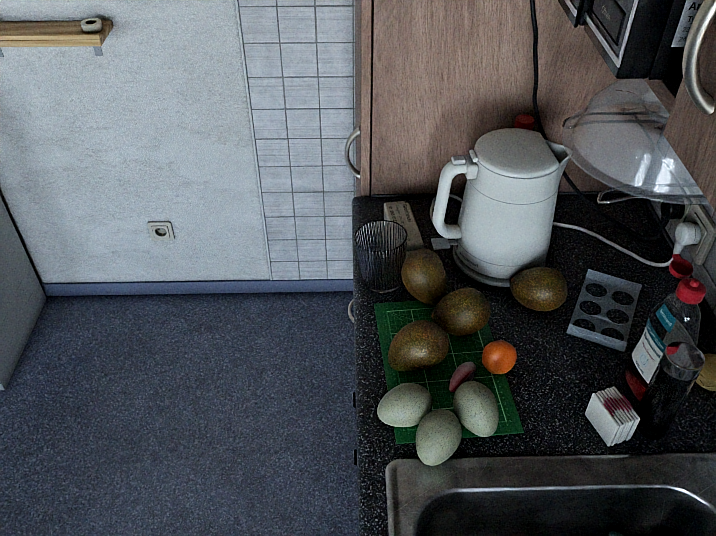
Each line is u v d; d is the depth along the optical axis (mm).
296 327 2356
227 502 1867
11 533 1801
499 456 902
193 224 2270
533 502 886
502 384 989
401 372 1005
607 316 1094
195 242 2324
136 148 2062
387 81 1173
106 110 1971
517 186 1013
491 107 1213
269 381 2180
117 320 2380
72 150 2061
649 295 1131
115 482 1912
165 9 1774
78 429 2044
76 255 2352
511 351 977
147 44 1838
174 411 2093
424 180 1319
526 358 1029
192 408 2101
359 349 1044
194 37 1827
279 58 1867
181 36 1825
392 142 1258
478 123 1234
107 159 2086
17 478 1921
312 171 2127
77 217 2238
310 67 1887
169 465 1953
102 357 2254
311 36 1826
